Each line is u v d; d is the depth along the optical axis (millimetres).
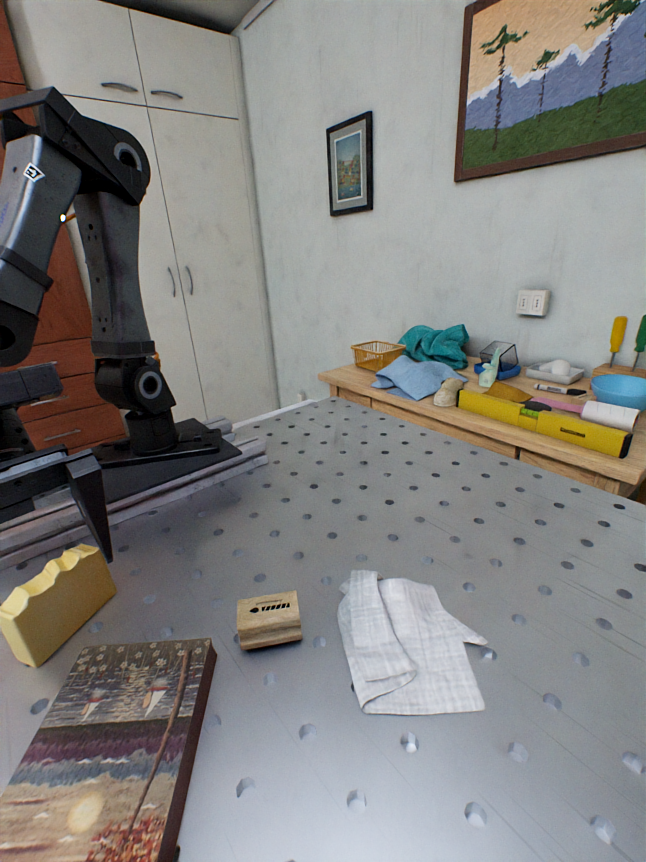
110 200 458
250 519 513
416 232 1582
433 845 224
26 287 391
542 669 312
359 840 227
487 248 1377
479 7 1160
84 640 360
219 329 2482
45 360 1932
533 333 1339
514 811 235
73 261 1885
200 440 605
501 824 230
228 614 378
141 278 2129
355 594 358
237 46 2086
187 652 320
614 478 768
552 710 285
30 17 1598
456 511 503
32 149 384
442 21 1271
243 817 240
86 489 374
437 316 1622
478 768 256
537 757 259
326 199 1924
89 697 290
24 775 247
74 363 2011
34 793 238
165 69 1923
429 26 1307
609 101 1003
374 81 1528
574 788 243
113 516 512
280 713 294
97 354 516
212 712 297
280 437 736
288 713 293
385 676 305
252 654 339
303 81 1814
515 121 1181
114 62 1799
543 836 224
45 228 399
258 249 2488
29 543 466
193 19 1974
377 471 604
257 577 425
